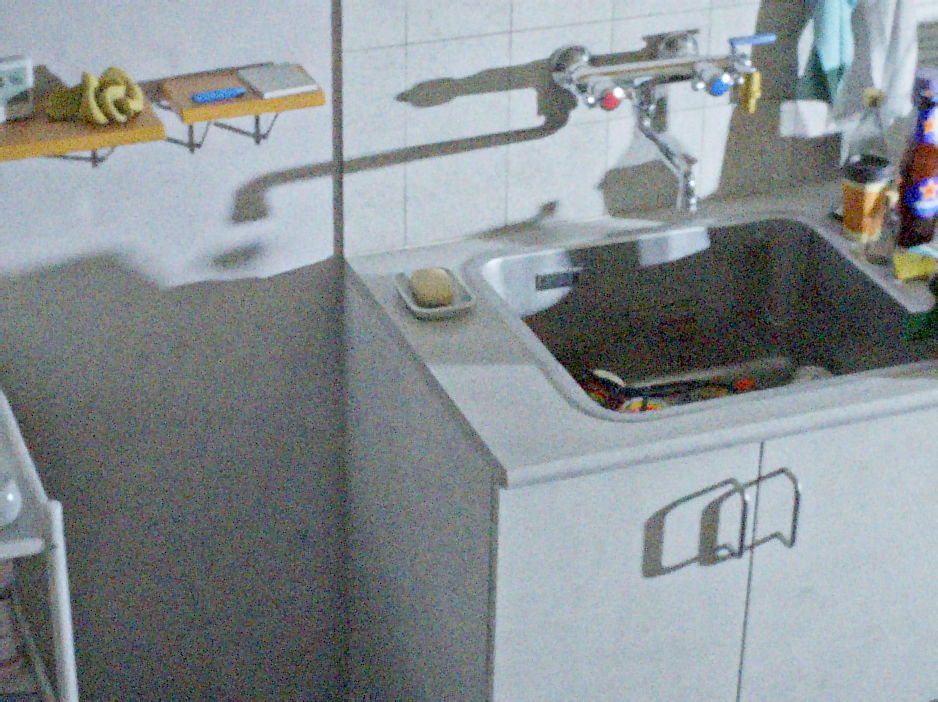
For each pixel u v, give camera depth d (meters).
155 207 3.056
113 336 3.121
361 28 3.037
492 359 2.928
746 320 3.376
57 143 2.802
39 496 2.744
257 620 3.420
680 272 3.299
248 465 3.291
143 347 3.145
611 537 2.827
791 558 2.950
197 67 2.987
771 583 2.958
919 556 3.032
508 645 2.846
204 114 2.899
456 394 2.847
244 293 3.163
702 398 3.158
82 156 2.986
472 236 3.239
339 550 3.416
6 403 2.941
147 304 3.117
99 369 3.136
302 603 3.435
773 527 2.915
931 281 2.923
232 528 3.330
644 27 3.190
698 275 3.312
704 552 2.892
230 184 3.081
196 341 3.170
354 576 3.394
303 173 3.113
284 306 3.195
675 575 2.892
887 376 2.900
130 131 2.830
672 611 2.918
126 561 3.291
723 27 3.235
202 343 3.175
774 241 3.333
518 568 2.797
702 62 3.155
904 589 3.050
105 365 3.136
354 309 3.176
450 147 3.166
